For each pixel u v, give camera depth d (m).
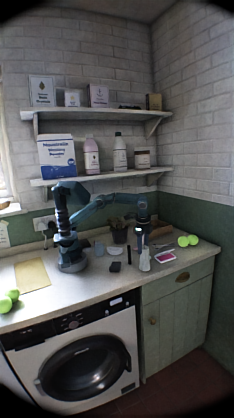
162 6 1.030
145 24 1.234
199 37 0.932
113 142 1.309
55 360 0.738
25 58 0.969
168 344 1.100
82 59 1.108
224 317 1.126
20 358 0.701
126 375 1.011
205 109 1.018
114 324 0.888
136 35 1.224
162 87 1.285
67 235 0.527
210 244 1.114
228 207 1.004
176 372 1.182
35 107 0.869
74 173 1.071
